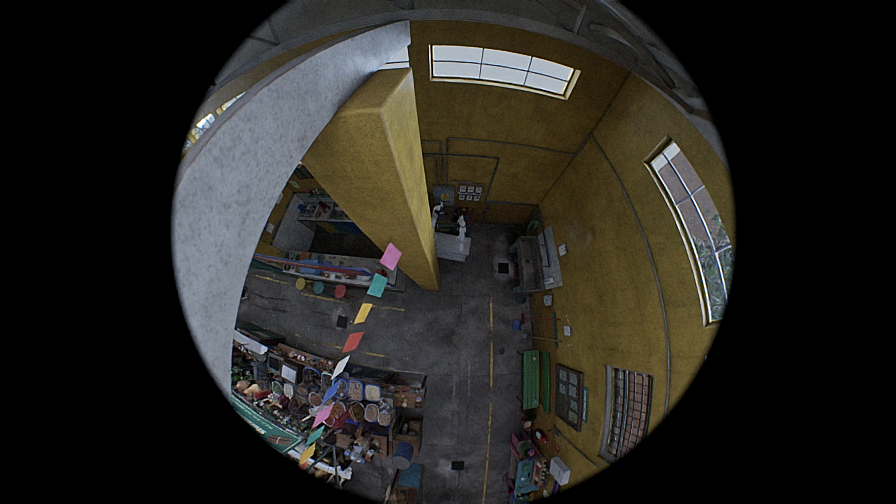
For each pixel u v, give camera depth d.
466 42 1.355
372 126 0.419
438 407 2.999
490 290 4.286
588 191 2.362
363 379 2.621
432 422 2.819
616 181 1.799
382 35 0.479
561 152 2.594
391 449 1.928
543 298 3.551
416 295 4.158
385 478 1.931
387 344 3.593
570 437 1.596
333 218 4.020
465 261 4.419
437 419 2.860
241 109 0.134
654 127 1.132
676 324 0.865
